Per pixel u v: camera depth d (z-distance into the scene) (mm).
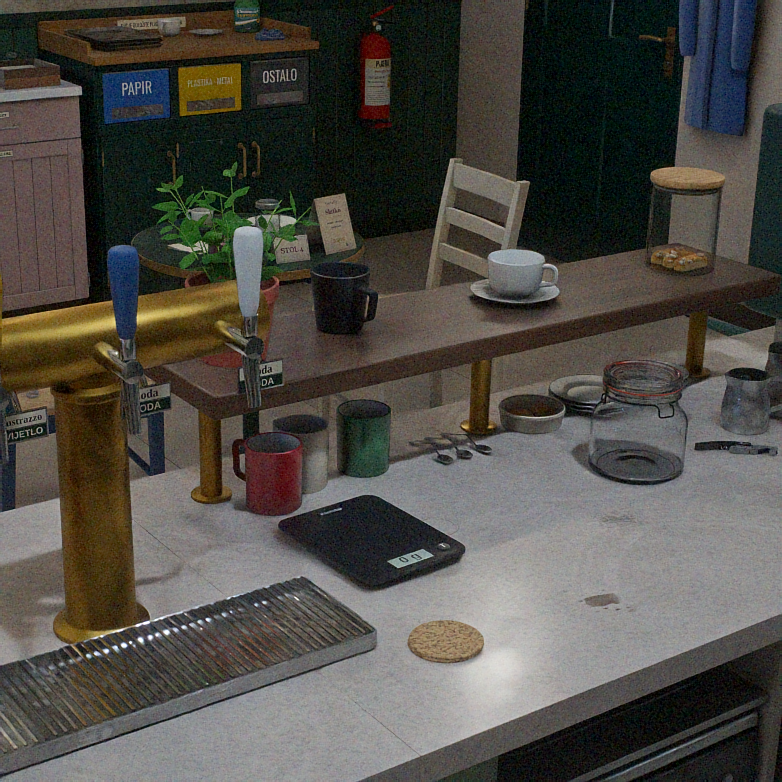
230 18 6239
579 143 6451
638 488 2234
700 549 2050
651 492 2222
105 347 1651
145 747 1588
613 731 1906
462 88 7032
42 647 1775
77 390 1686
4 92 5288
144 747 1588
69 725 1617
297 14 6447
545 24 6488
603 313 2357
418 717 1652
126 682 1699
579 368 5395
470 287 2421
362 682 1717
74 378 1672
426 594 1915
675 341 5699
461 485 2232
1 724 1616
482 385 2405
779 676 1980
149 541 2039
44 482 4385
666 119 6000
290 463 2100
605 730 1908
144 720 1617
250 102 5866
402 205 7074
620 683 1742
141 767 1555
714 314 5973
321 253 3966
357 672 1736
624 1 6072
